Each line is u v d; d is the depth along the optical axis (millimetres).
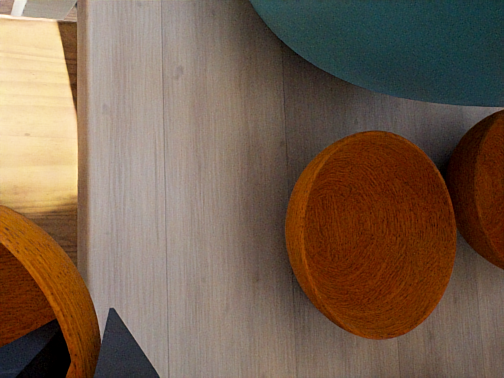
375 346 352
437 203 328
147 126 299
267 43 342
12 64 554
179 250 299
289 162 338
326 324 337
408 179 335
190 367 294
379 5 203
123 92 295
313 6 236
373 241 345
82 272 286
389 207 345
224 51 327
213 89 320
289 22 268
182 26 316
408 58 221
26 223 178
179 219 301
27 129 553
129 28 301
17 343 158
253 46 336
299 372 324
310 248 327
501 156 405
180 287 296
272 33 344
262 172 329
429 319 376
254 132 329
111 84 292
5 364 145
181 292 296
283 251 329
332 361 335
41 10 772
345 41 240
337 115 360
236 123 325
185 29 316
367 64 248
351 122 365
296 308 328
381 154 329
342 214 342
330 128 356
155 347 286
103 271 279
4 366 144
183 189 304
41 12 781
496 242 387
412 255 335
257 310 316
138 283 286
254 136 329
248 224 320
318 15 239
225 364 303
